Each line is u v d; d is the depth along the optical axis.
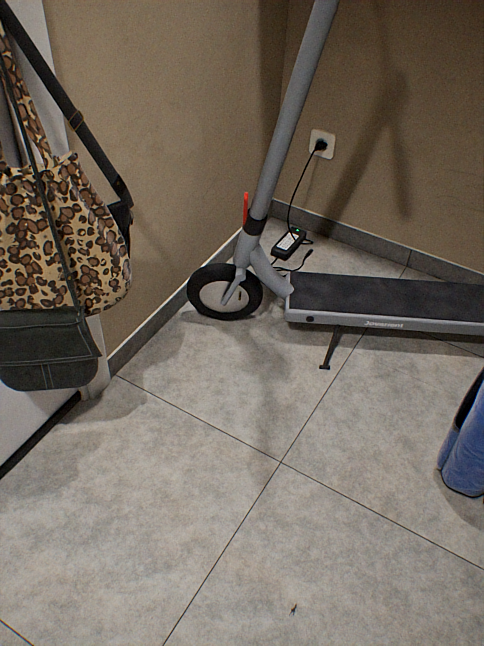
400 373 1.657
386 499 1.388
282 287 1.643
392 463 1.456
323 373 1.649
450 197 1.763
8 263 1.058
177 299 1.767
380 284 1.689
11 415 1.342
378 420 1.544
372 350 1.715
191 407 1.555
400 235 1.931
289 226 2.120
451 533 1.334
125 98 1.231
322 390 1.607
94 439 1.479
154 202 1.475
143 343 1.691
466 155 1.664
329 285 1.683
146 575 1.250
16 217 1.007
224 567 1.266
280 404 1.571
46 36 0.979
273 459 1.454
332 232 2.056
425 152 1.721
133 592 1.225
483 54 1.490
